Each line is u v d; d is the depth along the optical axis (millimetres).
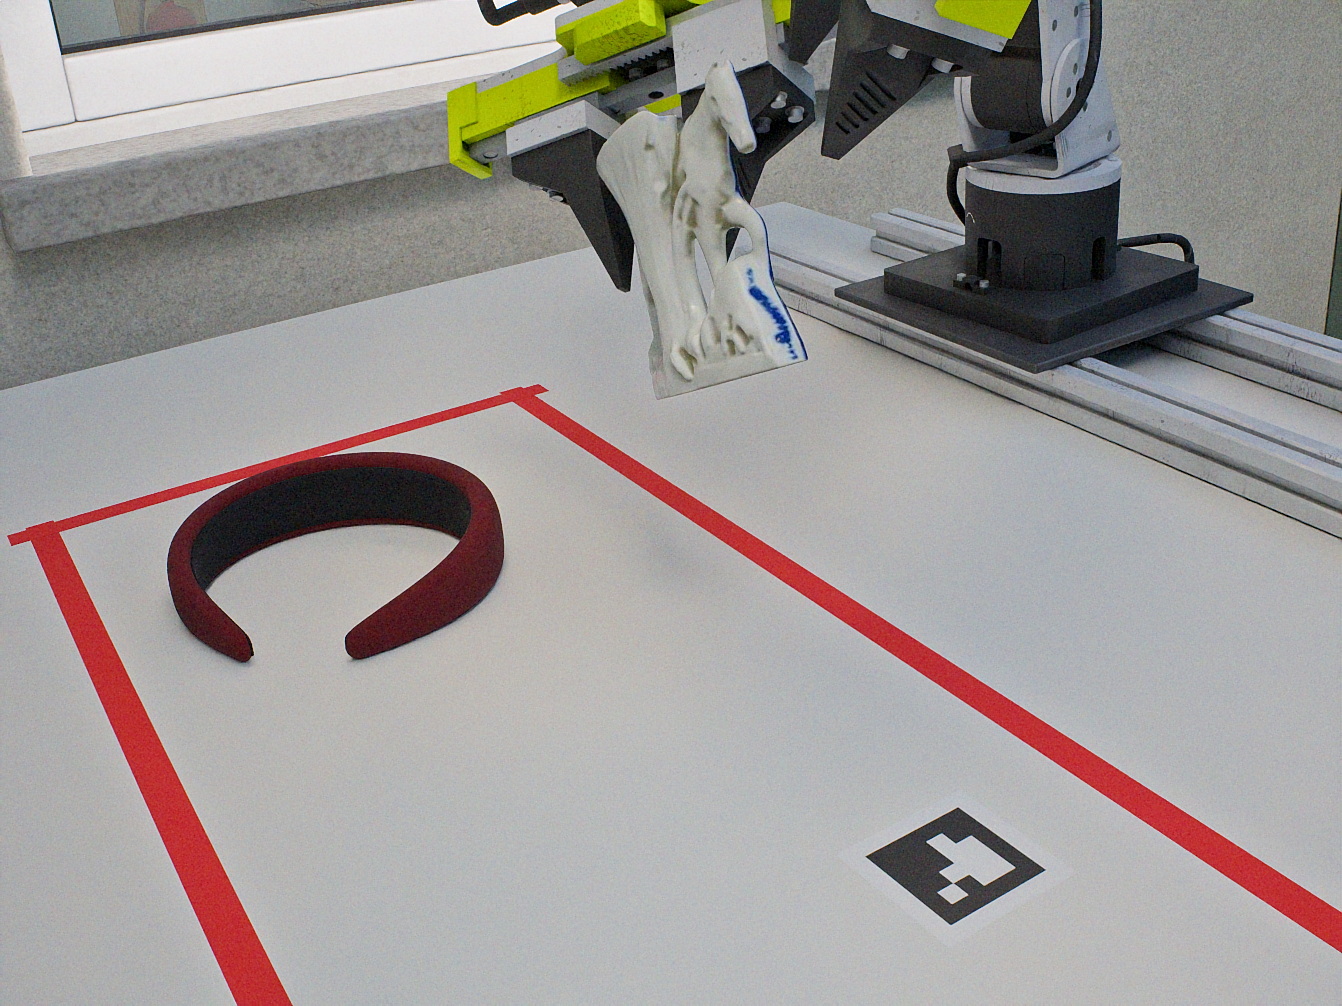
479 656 644
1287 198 1797
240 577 728
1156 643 613
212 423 918
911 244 1106
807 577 686
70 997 470
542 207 1273
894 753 558
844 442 822
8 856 538
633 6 527
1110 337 839
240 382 982
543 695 612
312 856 527
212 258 1140
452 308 1092
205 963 480
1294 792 518
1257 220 1781
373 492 759
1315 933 455
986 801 528
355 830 539
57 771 586
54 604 716
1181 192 1691
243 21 1190
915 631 637
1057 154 836
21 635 690
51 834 549
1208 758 540
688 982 458
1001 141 902
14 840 547
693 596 678
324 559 739
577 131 549
